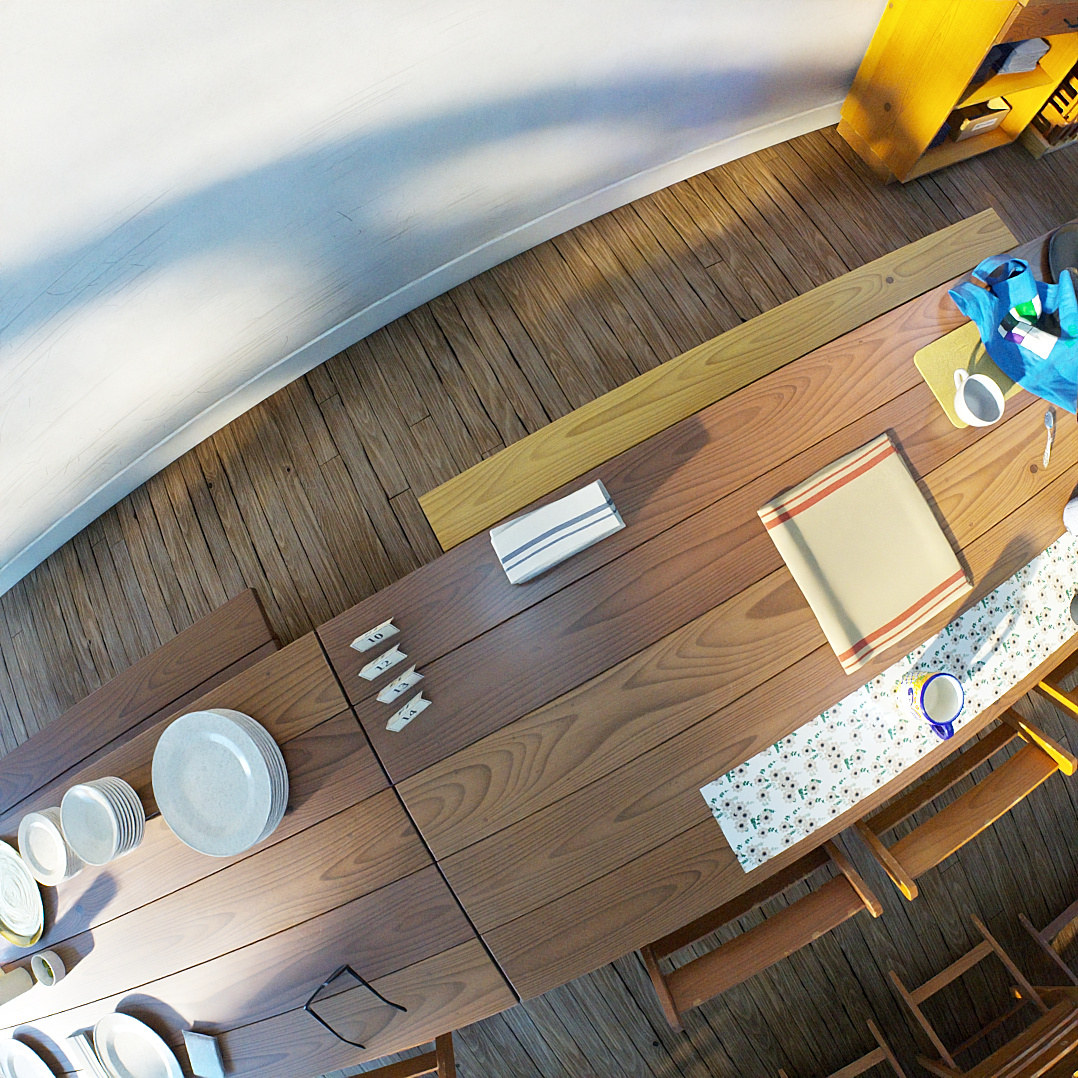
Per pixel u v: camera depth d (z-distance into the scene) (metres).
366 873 1.020
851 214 1.974
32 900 1.026
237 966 1.000
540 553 1.022
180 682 1.393
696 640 1.054
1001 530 1.054
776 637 1.049
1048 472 1.064
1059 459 1.067
